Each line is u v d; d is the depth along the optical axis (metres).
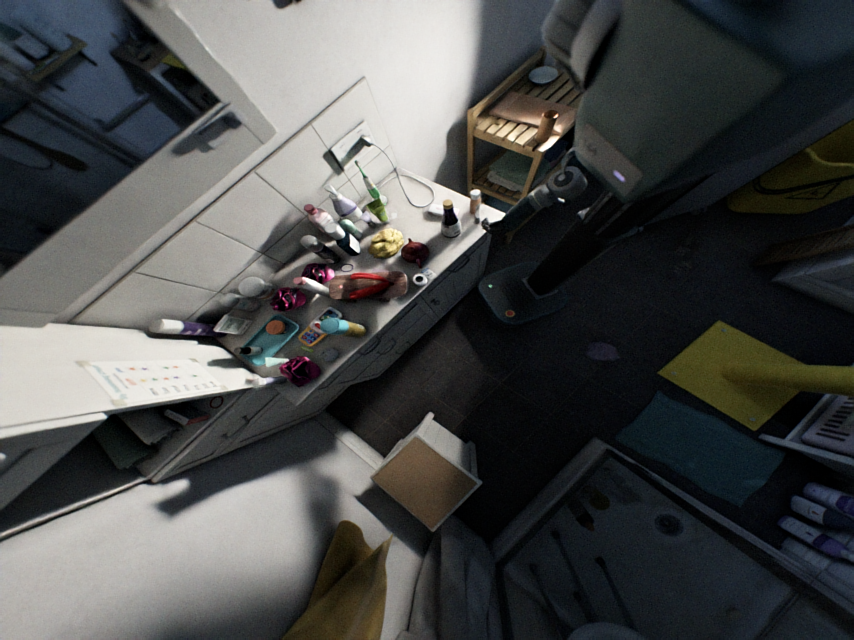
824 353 1.293
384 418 1.527
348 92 0.623
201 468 0.839
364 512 1.051
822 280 1.260
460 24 0.702
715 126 0.239
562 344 1.484
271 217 0.722
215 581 0.611
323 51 0.536
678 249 1.518
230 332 0.803
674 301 1.453
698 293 1.445
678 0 0.218
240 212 0.652
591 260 0.830
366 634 0.595
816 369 0.978
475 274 1.330
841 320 1.316
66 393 0.425
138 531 0.615
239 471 0.905
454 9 0.661
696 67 0.229
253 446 1.039
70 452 0.655
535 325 1.532
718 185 1.203
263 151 0.594
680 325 1.418
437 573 0.930
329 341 0.795
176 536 0.646
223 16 0.413
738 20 0.199
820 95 0.226
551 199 0.636
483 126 0.971
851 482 1.108
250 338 0.813
